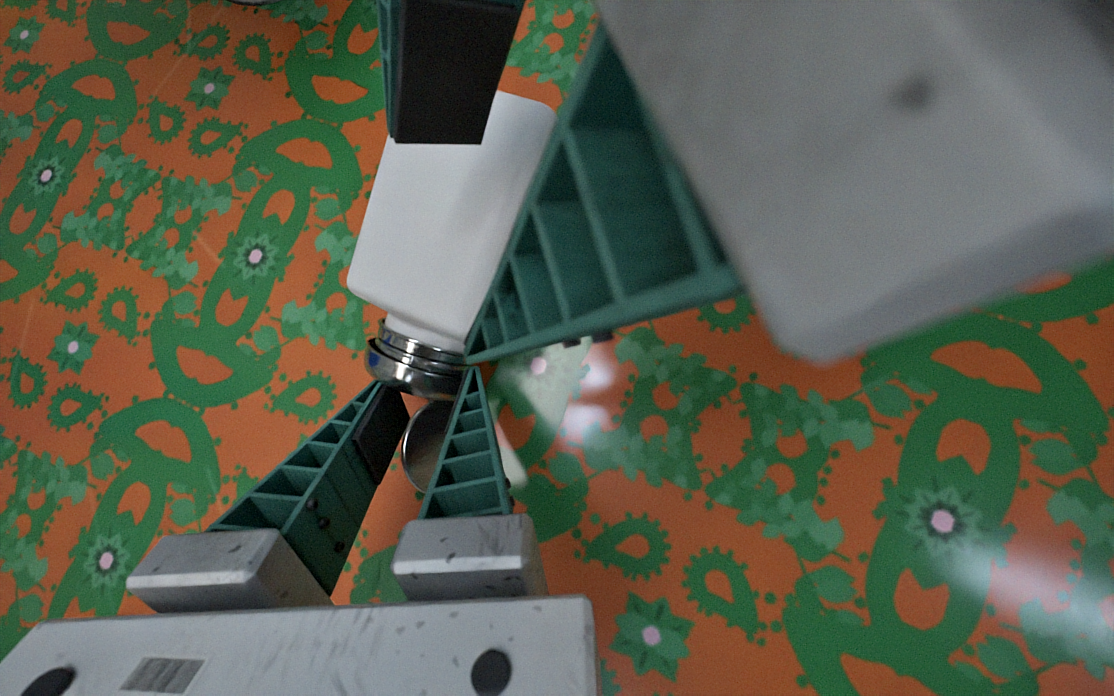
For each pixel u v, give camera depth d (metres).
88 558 0.190
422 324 0.134
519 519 0.088
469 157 0.124
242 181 0.212
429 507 0.100
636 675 0.149
